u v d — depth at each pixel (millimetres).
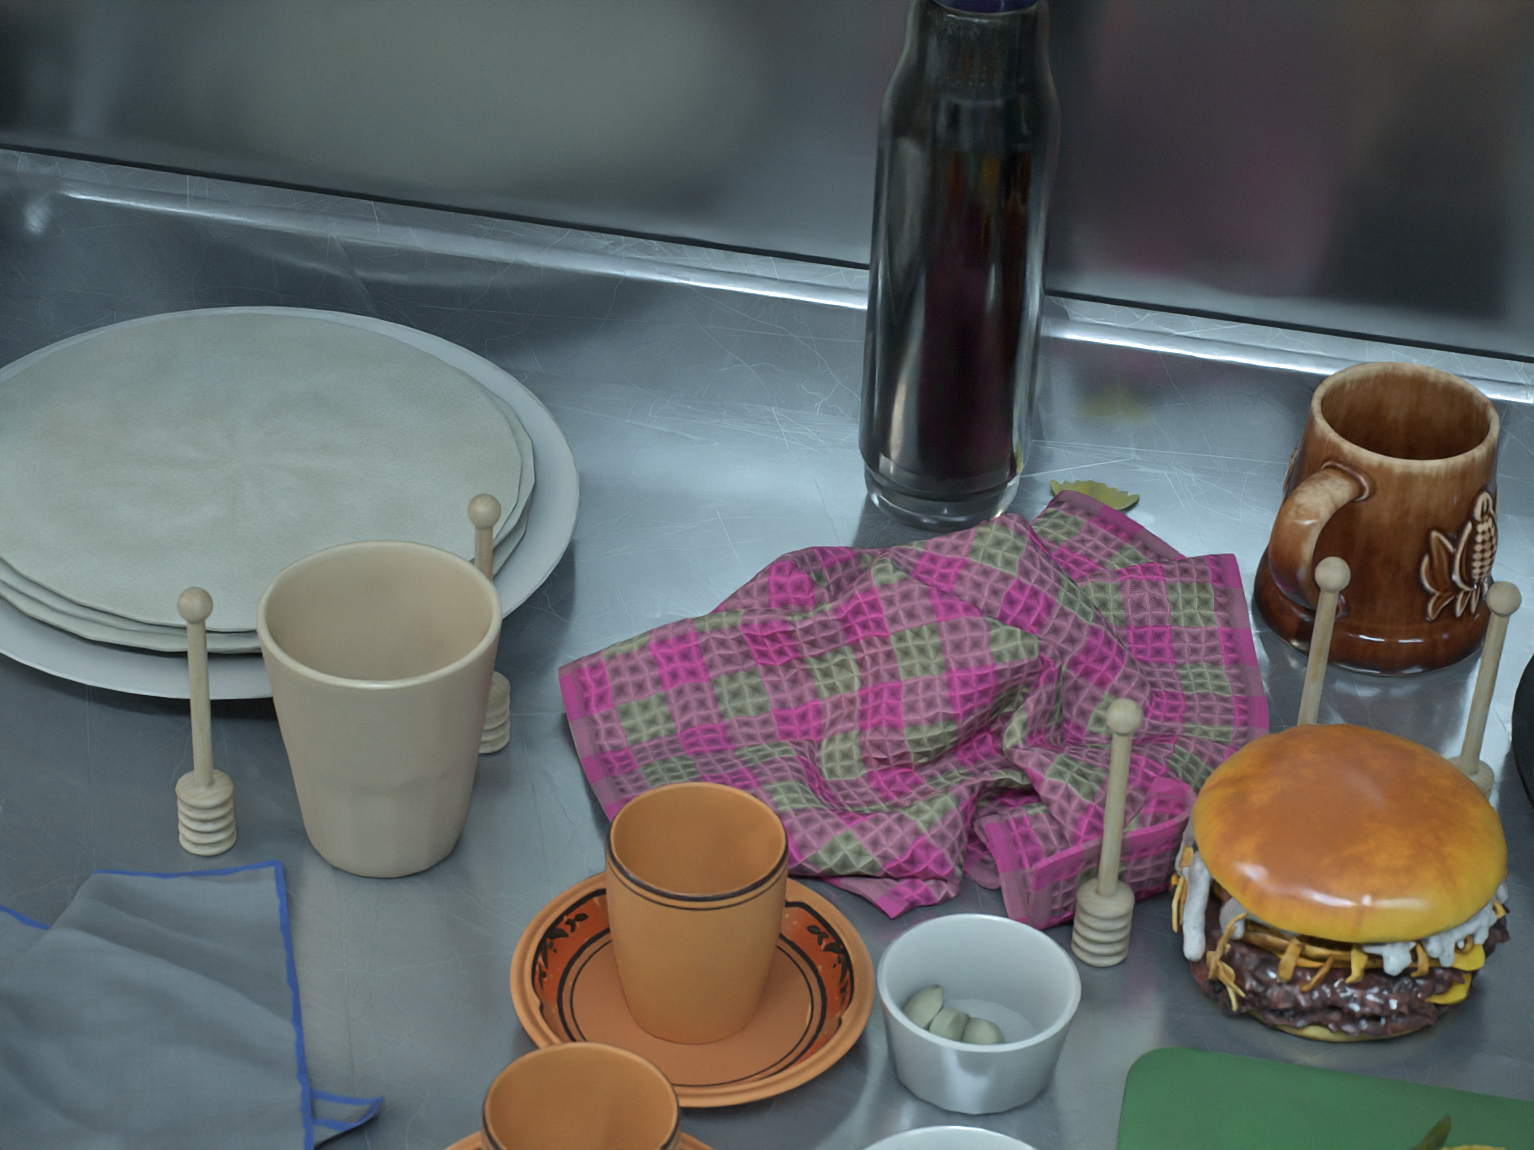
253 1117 1218
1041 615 1396
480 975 1288
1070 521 1503
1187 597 1457
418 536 1434
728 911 1209
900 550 1402
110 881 1308
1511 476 1527
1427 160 1479
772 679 1393
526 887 1326
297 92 1567
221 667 1386
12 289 1626
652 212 1566
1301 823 1249
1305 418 1531
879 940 1311
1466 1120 1233
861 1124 1237
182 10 1555
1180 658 1444
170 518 1437
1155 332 1529
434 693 1264
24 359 1542
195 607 1273
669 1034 1251
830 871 1323
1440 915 1237
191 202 1585
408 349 1542
